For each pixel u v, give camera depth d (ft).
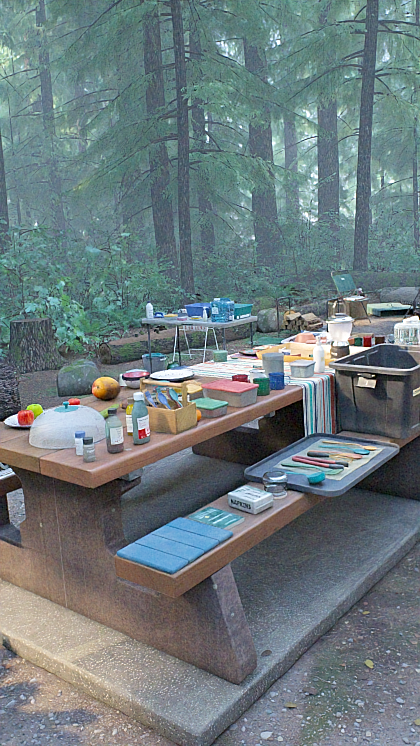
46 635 9.605
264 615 9.811
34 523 10.351
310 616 9.725
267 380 11.360
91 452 8.533
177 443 9.437
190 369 13.850
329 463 10.832
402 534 12.094
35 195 82.223
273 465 10.933
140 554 8.135
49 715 8.431
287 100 49.052
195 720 7.788
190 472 15.741
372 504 13.435
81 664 8.915
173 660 8.896
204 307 23.991
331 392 12.755
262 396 11.387
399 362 13.864
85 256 51.721
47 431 9.199
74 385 25.135
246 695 8.290
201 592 8.398
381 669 8.964
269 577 10.862
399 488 13.679
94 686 8.655
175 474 15.663
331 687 8.686
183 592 7.842
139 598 9.156
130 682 8.506
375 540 11.922
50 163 75.581
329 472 10.383
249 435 15.783
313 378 12.458
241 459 16.069
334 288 57.742
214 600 8.285
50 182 84.064
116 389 11.621
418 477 13.380
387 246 72.218
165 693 8.270
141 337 31.807
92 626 9.766
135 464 8.821
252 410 10.793
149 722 8.093
